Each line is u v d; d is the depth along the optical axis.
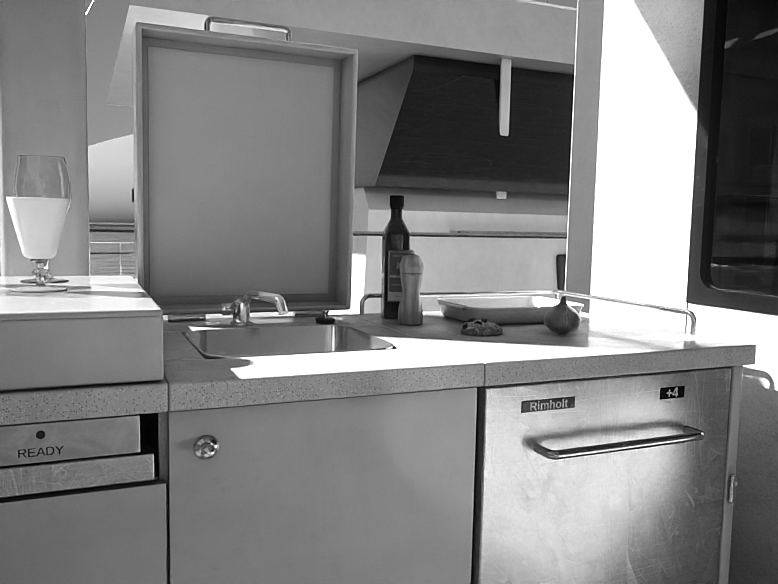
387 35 3.938
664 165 1.759
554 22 4.432
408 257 1.548
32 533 0.924
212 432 1.005
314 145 1.704
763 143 2.215
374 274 4.088
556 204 4.686
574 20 4.501
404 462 1.132
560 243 4.612
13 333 0.883
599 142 1.976
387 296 1.647
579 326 1.600
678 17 1.710
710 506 1.414
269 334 1.473
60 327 0.903
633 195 1.859
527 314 1.613
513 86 4.408
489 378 1.159
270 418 1.037
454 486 1.173
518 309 1.599
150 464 0.975
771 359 1.495
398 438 1.123
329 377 1.048
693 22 1.668
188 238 1.616
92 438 0.942
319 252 1.743
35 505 0.922
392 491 1.128
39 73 1.529
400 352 1.225
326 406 1.070
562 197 4.759
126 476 0.964
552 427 1.241
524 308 1.601
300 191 1.705
